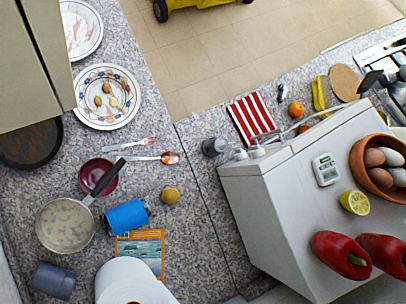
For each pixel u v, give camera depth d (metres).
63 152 0.857
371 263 0.428
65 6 1.016
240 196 0.700
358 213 0.499
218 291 0.693
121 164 0.748
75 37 0.980
